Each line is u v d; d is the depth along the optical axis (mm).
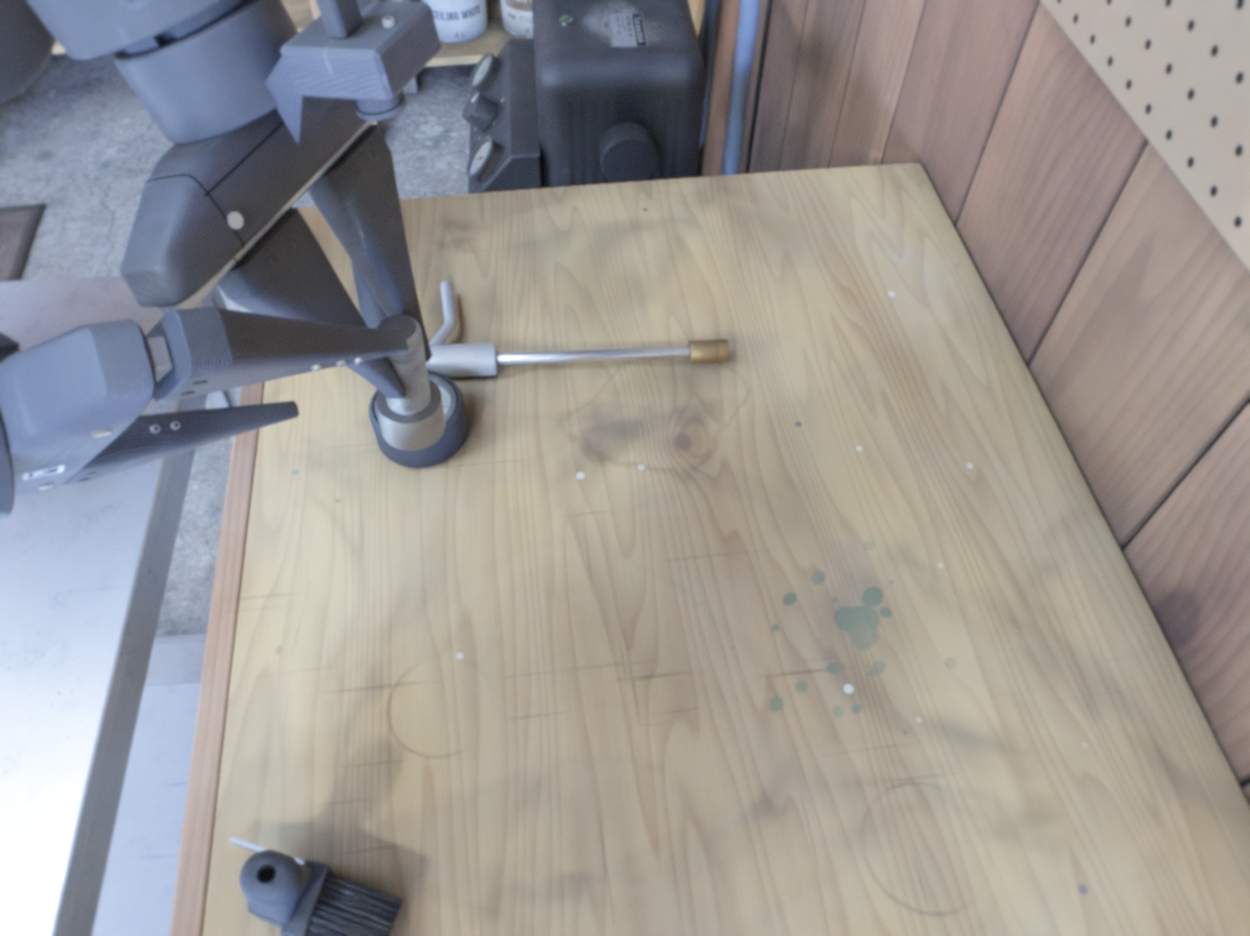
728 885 515
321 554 635
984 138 781
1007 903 511
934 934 501
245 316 283
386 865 518
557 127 1100
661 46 1071
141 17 270
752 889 514
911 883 516
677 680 585
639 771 551
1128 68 551
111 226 2188
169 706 1243
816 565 635
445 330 735
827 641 602
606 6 1122
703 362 729
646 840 528
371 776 547
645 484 673
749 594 622
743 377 734
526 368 736
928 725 570
